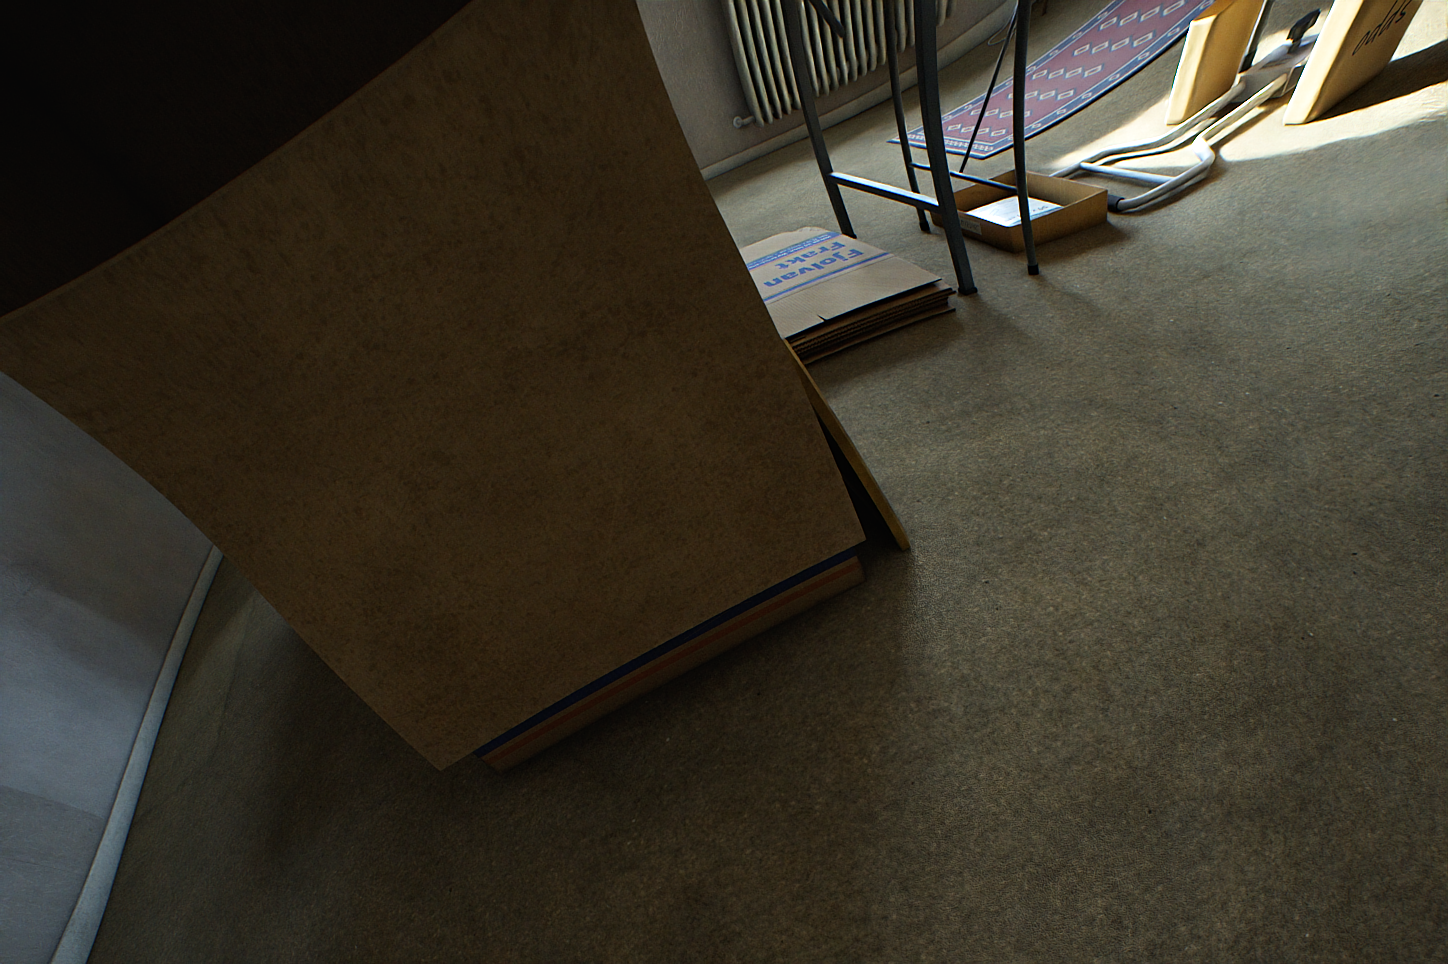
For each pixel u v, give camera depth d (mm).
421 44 386
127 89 643
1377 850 570
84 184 622
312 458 552
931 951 707
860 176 2053
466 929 920
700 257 536
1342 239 1035
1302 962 556
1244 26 1394
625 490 690
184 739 1631
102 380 452
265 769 1334
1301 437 846
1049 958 661
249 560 595
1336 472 795
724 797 882
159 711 1790
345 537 621
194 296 434
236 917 1139
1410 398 812
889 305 1266
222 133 668
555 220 475
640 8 2207
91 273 418
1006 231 1340
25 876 1275
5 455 1684
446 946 918
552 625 775
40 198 563
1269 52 1485
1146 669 770
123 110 650
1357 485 773
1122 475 923
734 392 645
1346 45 1193
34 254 519
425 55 388
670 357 602
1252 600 757
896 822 790
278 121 671
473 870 966
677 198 489
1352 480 780
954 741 813
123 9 619
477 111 409
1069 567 876
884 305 1272
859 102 2608
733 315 587
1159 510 871
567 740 1022
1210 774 685
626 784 945
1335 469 798
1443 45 1203
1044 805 739
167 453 496
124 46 630
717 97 2460
